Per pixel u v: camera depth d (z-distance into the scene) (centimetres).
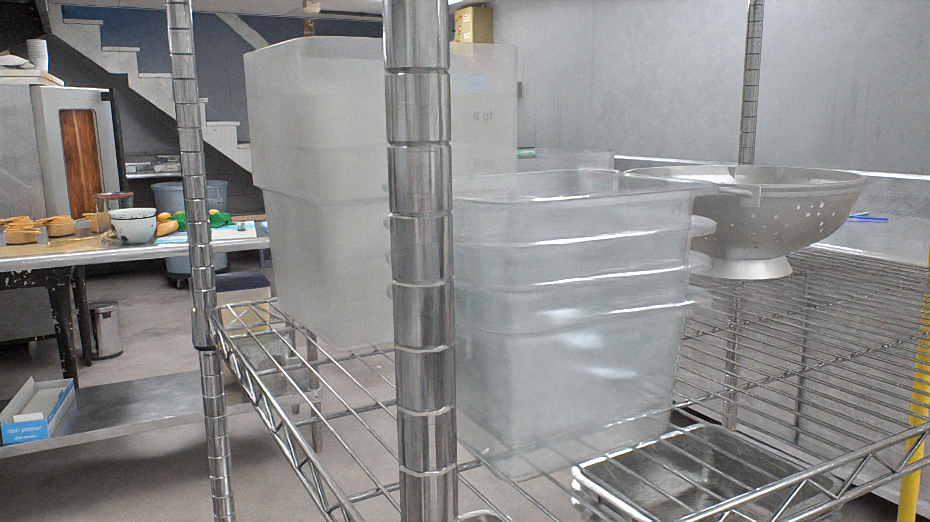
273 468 271.9
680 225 87.0
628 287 314.3
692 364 282.1
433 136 25.0
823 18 298.3
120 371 378.7
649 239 299.3
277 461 277.4
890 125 278.7
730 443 116.8
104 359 397.4
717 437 119.0
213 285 79.3
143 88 536.6
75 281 375.1
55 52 580.6
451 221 26.3
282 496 251.7
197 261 77.9
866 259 100.7
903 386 54.6
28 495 254.7
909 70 270.2
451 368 27.3
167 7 72.9
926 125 267.0
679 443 117.1
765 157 330.8
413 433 27.2
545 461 274.5
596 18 423.9
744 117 117.7
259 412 58.0
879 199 282.9
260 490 256.0
